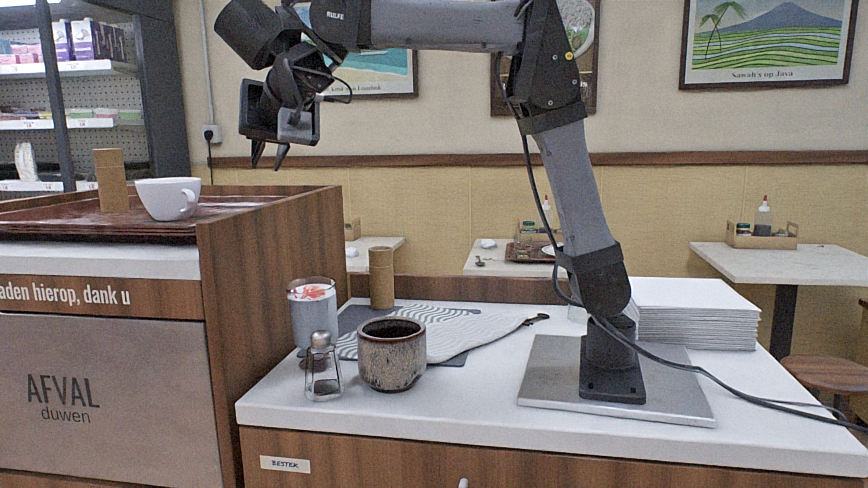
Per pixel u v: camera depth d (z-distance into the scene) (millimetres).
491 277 1031
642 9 2295
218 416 682
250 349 729
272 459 680
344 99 2605
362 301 1064
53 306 694
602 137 2427
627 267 2517
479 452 626
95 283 676
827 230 2332
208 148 2785
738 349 797
